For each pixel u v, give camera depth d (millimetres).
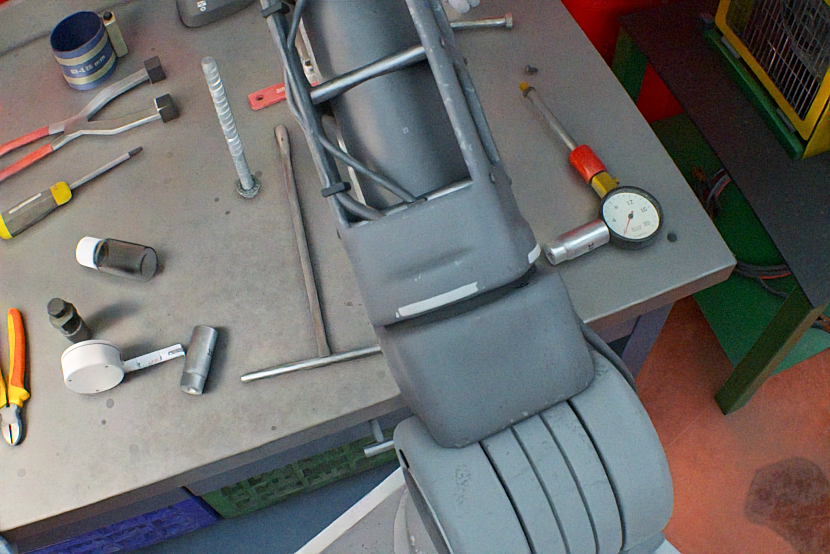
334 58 404
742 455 1652
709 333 1783
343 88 400
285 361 840
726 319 1641
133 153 953
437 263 384
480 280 383
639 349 1105
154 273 889
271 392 824
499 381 391
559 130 942
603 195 907
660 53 1476
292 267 889
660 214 886
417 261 391
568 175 938
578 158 918
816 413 1687
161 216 923
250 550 1410
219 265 892
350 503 1450
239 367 837
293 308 867
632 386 448
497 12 1060
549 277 395
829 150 1374
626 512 398
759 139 1383
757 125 1398
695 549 1565
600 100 988
